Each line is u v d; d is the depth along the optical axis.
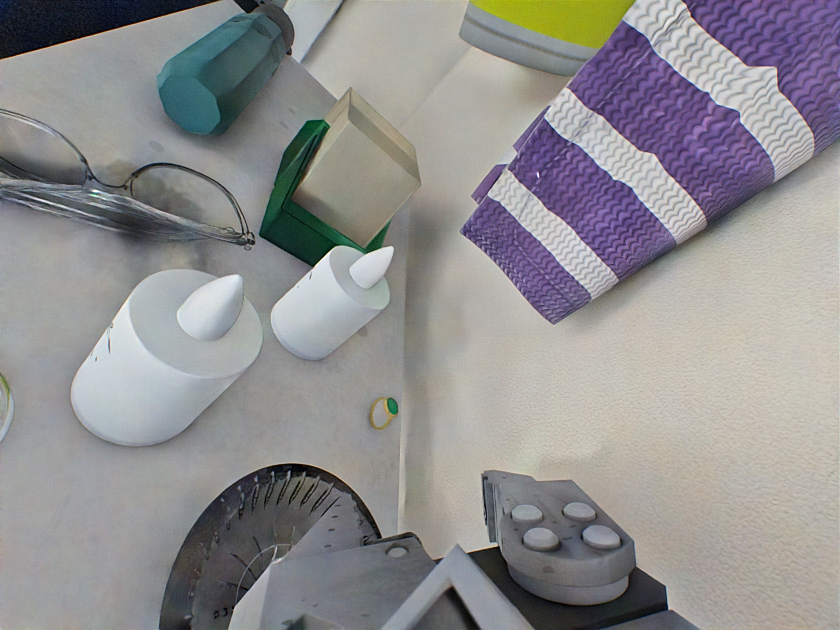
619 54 0.150
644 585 0.065
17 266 0.158
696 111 0.151
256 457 0.187
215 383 0.133
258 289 0.244
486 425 0.237
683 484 0.151
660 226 0.165
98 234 0.190
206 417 0.180
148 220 0.214
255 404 0.201
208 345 0.134
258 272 0.252
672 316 0.189
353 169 0.270
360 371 0.271
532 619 0.059
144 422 0.141
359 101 0.287
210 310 0.125
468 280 0.337
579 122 0.165
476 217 0.193
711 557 0.134
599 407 0.191
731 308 0.171
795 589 0.117
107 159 0.216
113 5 1.437
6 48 1.025
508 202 0.188
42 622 0.115
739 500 0.136
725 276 0.181
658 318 0.193
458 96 0.662
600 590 0.061
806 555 0.119
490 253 0.200
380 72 0.812
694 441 0.155
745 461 0.141
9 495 0.124
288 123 0.389
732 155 0.150
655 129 0.158
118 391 0.131
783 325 0.154
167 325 0.127
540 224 0.186
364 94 0.840
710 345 0.170
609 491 0.168
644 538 0.151
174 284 0.137
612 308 0.216
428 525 0.229
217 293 0.124
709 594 0.130
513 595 0.064
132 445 0.152
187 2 1.842
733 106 0.145
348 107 0.263
